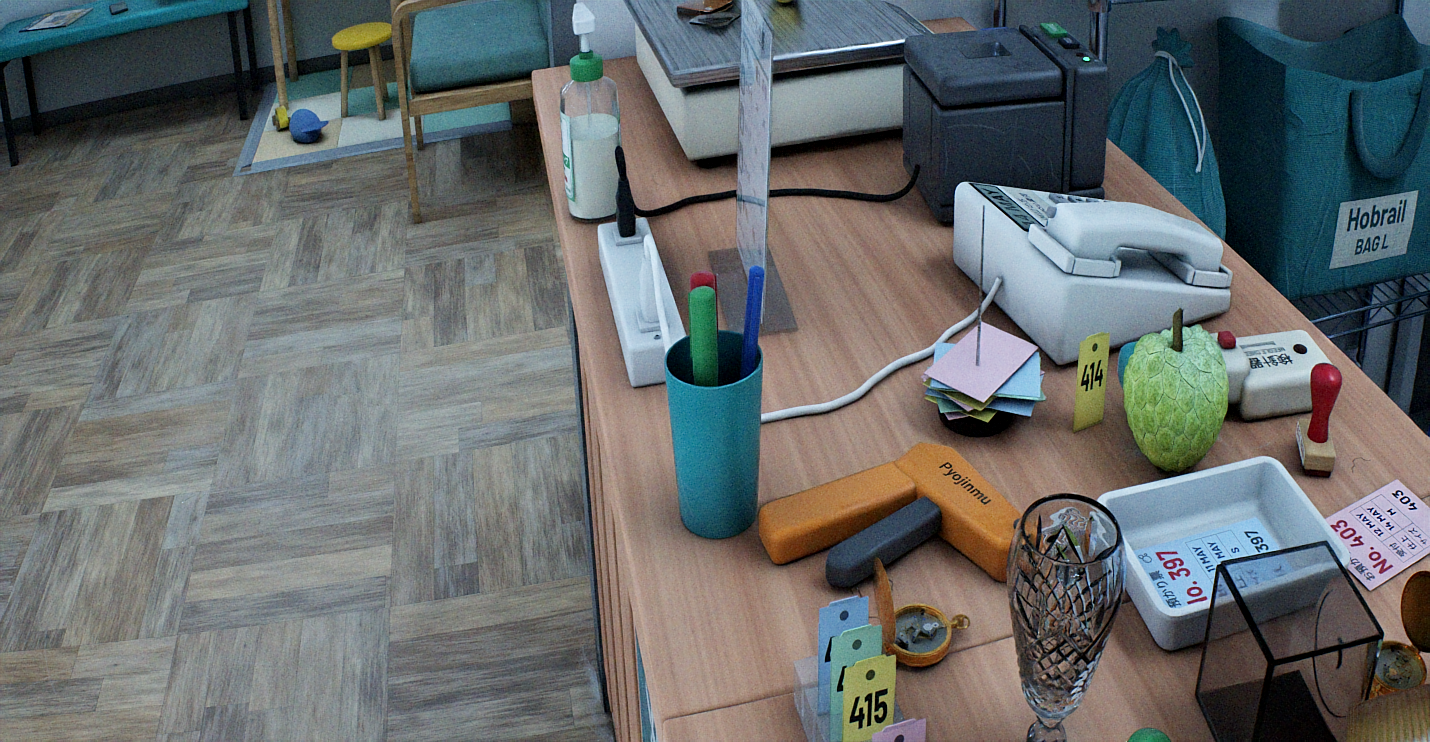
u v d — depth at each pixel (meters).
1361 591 0.707
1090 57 1.185
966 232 1.092
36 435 2.939
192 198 4.193
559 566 2.421
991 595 0.761
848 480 0.834
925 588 0.774
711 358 0.804
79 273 3.753
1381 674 0.635
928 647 0.718
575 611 2.307
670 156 1.404
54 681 2.175
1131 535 0.781
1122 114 1.697
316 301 3.451
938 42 1.246
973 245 1.082
